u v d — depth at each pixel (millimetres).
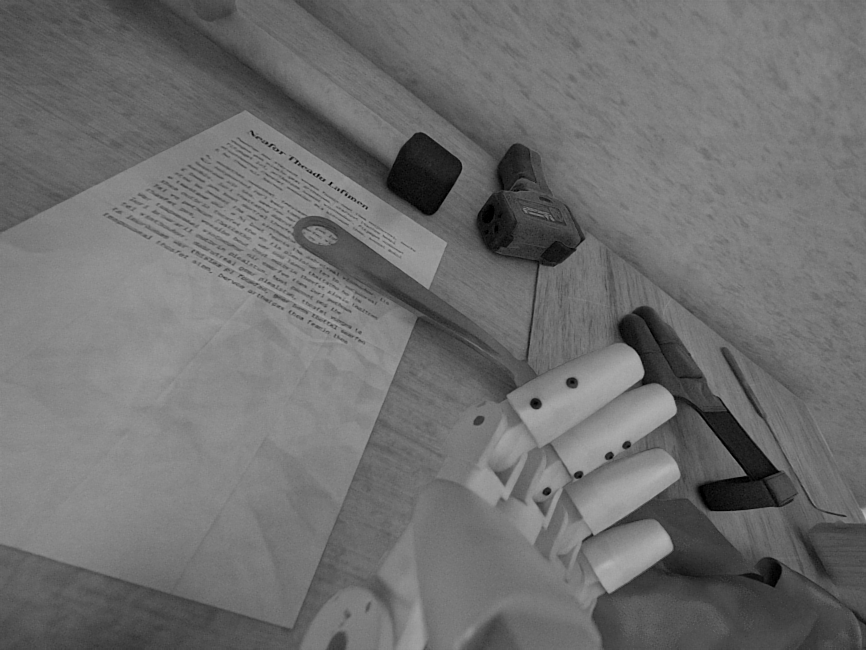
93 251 148
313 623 55
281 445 147
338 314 194
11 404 113
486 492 66
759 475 264
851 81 297
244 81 254
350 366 182
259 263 185
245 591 119
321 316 188
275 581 125
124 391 130
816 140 332
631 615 157
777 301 463
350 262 205
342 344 186
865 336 463
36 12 194
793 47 292
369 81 353
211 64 245
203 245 174
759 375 506
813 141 333
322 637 52
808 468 425
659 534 92
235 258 180
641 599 160
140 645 103
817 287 434
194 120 212
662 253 460
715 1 286
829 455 488
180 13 230
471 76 375
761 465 276
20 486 106
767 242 412
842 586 299
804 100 314
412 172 257
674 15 299
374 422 173
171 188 181
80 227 150
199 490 126
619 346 73
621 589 163
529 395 73
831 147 333
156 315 148
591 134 383
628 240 460
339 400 170
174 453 128
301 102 251
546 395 72
